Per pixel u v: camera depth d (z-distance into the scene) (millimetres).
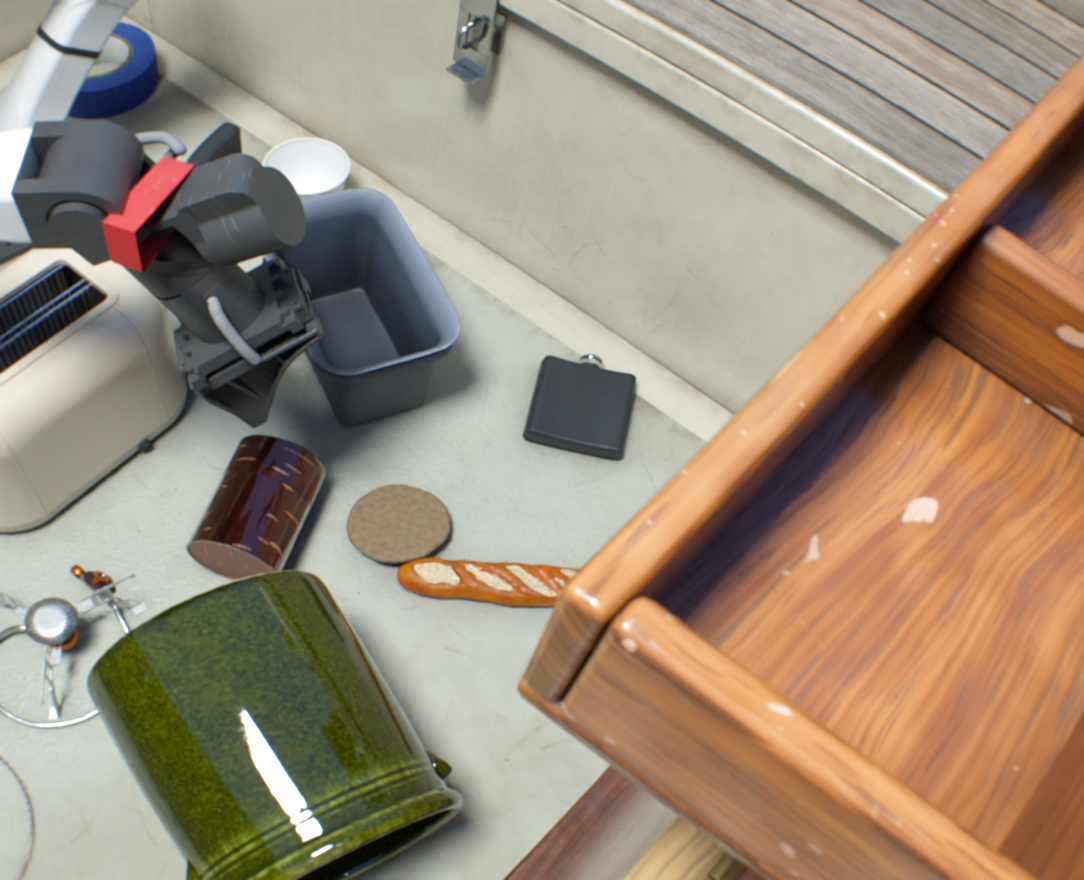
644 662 188
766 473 244
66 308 946
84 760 901
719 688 184
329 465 1073
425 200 1248
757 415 212
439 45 1046
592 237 1110
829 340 224
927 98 834
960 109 833
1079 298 262
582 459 1112
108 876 856
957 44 879
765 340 1054
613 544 196
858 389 288
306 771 736
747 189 934
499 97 1047
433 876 893
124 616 971
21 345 929
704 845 317
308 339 801
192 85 1314
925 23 888
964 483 277
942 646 253
